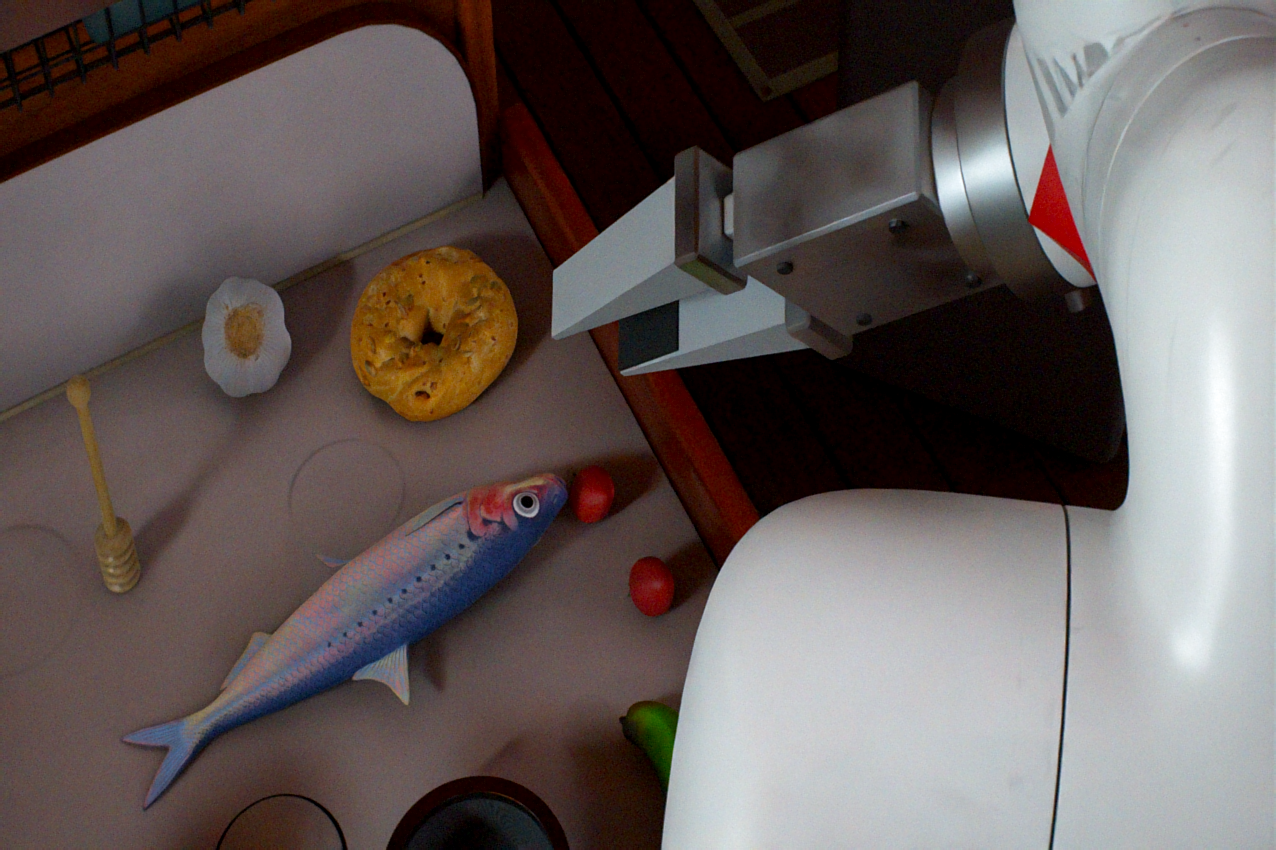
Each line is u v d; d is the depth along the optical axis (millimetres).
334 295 1151
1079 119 542
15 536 1057
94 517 1063
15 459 1089
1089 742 434
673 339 819
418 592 989
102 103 1053
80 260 1080
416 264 1120
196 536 1053
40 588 1036
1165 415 430
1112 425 2273
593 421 1089
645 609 1000
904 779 440
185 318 1136
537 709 984
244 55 1075
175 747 972
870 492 473
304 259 1156
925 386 2363
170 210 1093
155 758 973
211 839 946
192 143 1077
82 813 956
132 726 984
